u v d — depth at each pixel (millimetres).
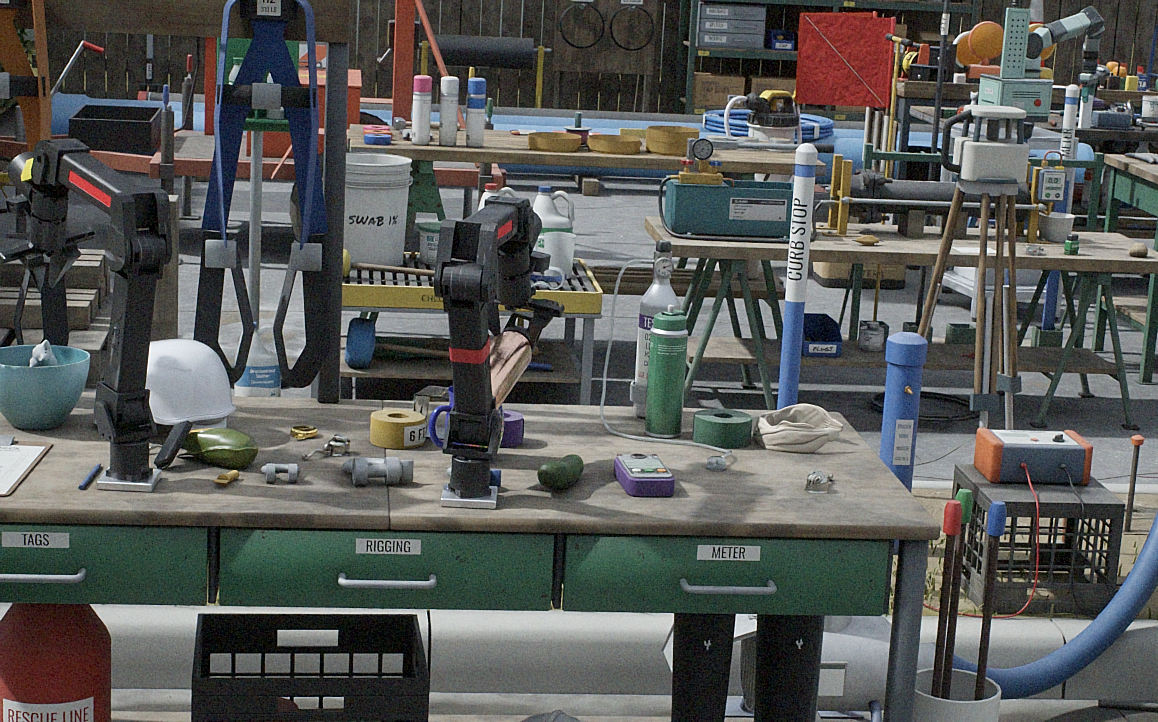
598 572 3399
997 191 5826
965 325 8804
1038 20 15222
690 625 3667
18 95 3707
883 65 10850
